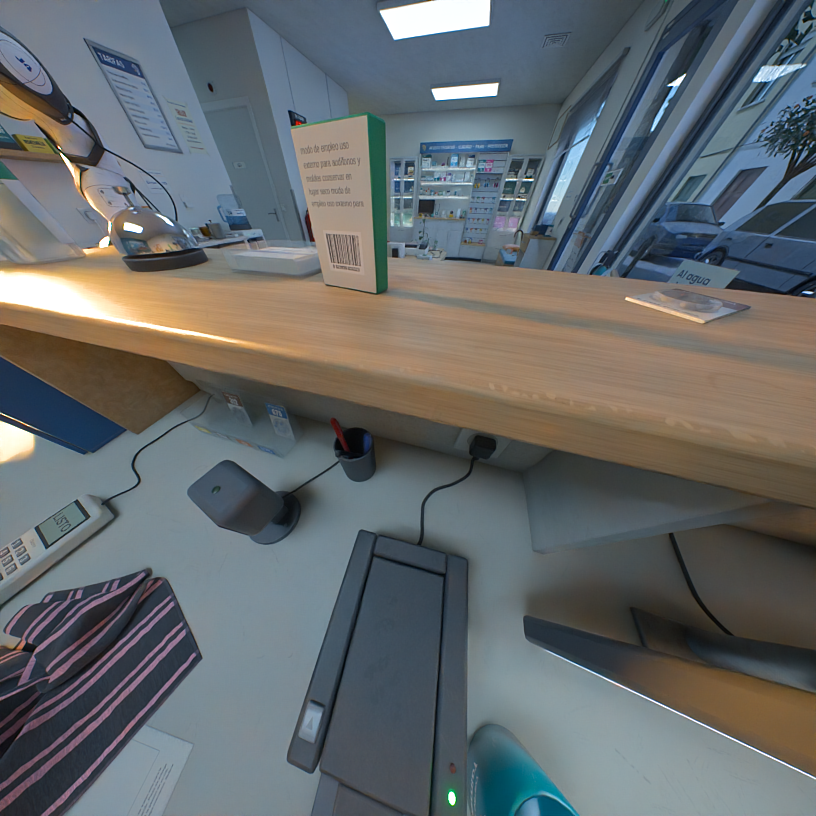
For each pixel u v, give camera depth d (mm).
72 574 283
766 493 75
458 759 139
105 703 208
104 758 186
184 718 204
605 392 80
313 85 2792
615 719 207
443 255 1580
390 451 439
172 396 509
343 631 183
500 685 224
